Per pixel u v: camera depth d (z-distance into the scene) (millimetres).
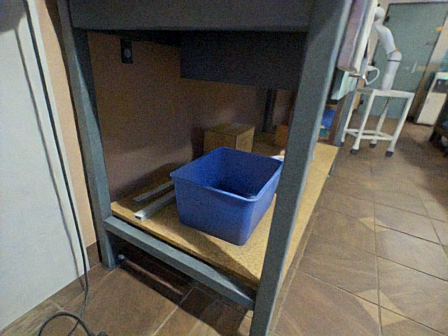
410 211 1435
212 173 915
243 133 1134
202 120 1229
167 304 754
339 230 1196
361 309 793
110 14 477
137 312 722
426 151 2788
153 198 877
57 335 645
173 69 950
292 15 321
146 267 883
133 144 875
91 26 514
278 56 621
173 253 656
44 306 716
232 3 354
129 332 667
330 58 312
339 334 710
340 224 1246
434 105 4430
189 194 674
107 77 718
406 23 4571
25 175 599
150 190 892
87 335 651
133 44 764
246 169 935
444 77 4242
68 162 684
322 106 344
